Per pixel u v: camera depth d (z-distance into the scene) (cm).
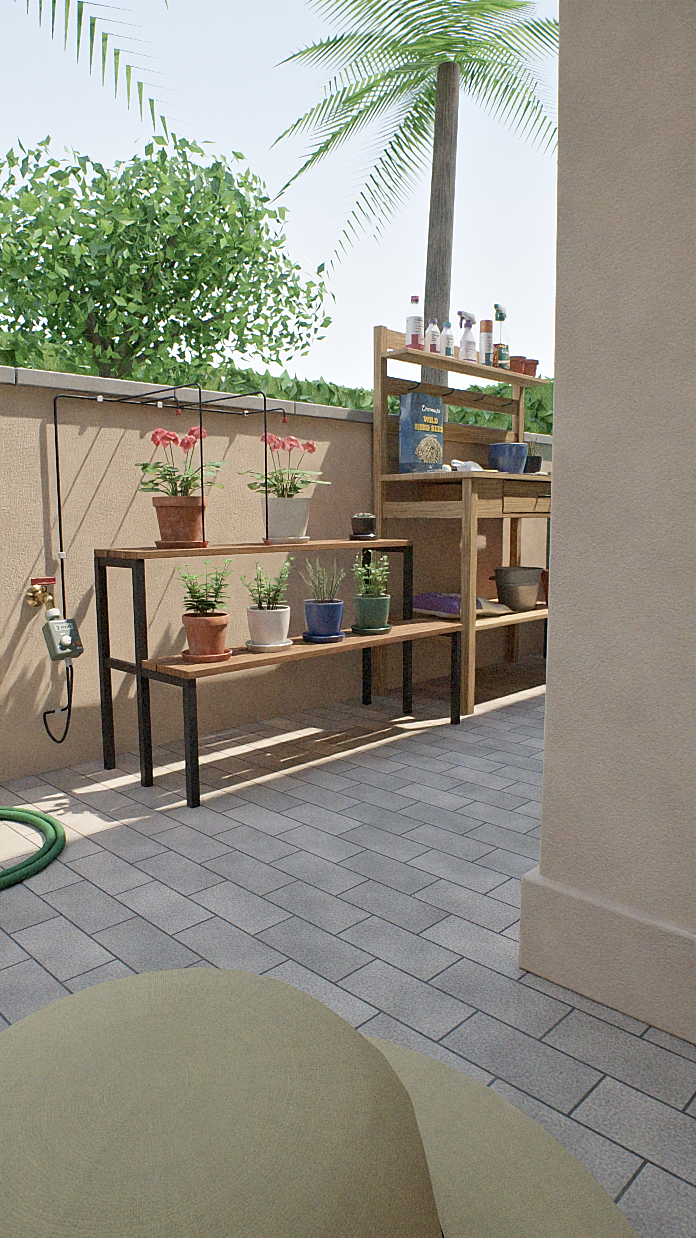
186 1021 24.4
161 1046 23.2
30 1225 17.2
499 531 370.4
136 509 233.6
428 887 151.4
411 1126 22.6
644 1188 81.4
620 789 110.5
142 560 201.1
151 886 152.0
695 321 97.0
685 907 105.3
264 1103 21.0
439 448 301.5
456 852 167.1
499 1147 32.3
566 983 117.4
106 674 218.7
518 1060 102.2
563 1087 97.0
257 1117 20.5
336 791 204.7
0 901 145.5
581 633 112.5
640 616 106.0
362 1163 19.7
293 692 285.6
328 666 297.2
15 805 194.6
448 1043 105.8
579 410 109.3
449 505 279.5
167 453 239.4
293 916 140.6
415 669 334.7
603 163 103.0
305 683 289.5
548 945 119.0
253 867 160.4
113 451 226.5
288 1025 24.7
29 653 214.0
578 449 110.0
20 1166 18.7
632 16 98.0
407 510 293.3
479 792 203.3
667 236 98.3
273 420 267.6
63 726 223.1
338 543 250.4
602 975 112.9
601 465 107.8
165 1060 22.6
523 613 315.2
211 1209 17.8
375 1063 24.1
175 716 250.1
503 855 165.4
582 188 105.5
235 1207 17.9
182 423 242.1
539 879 119.9
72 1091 21.2
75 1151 19.1
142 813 189.7
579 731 114.2
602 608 109.8
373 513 303.9
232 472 257.4
